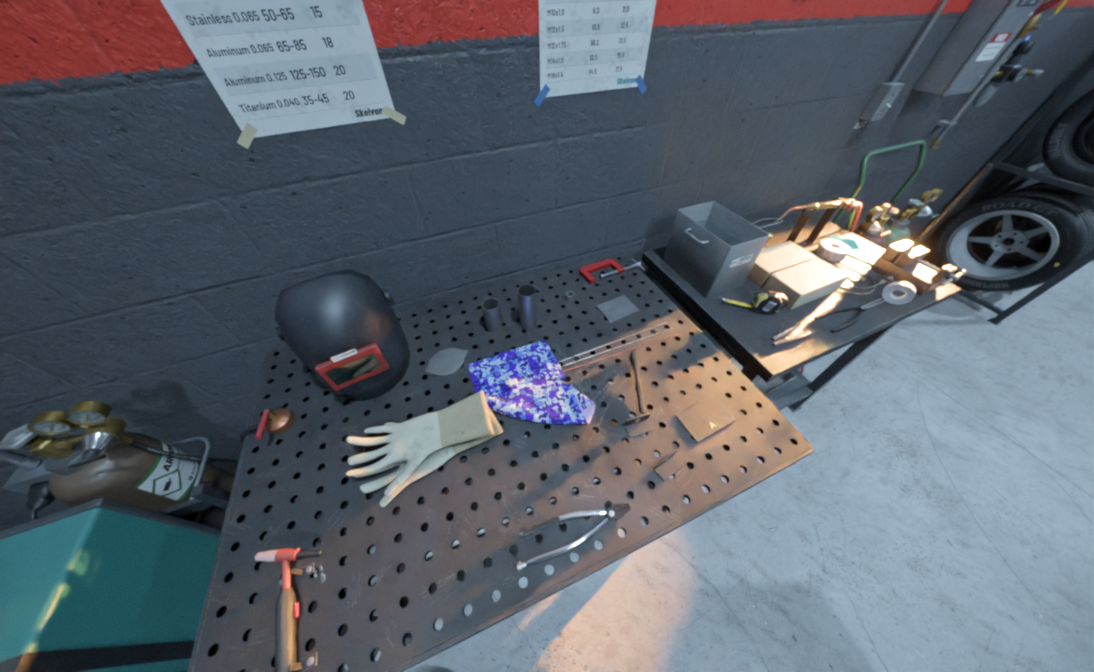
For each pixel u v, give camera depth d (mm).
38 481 900
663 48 802
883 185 1664
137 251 678
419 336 938
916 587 1185
